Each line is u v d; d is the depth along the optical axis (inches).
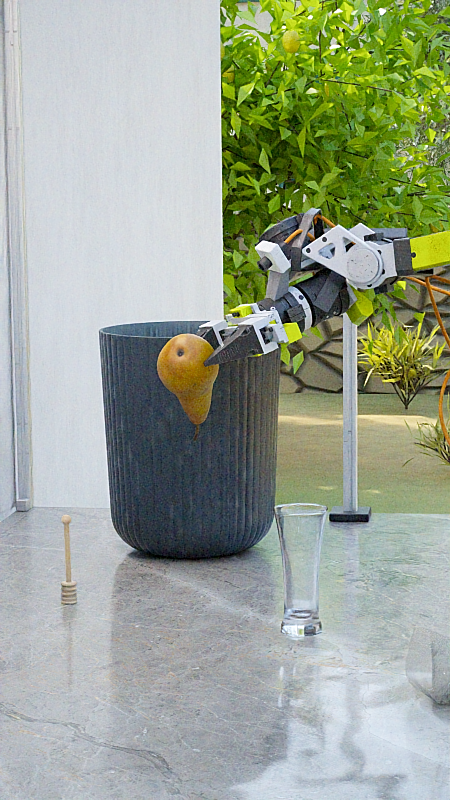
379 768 59.63
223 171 282.81
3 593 85.07
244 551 93.79
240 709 66.34
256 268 283.21
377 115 265.71
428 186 297.21
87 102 134.31
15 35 102.44
